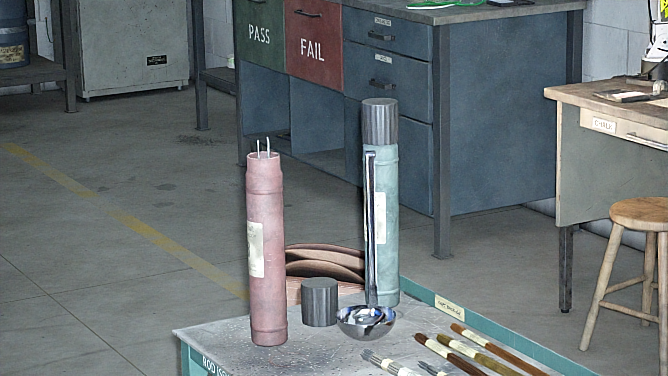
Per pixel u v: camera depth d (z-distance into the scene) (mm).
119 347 4856
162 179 6891
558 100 4822
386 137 2682
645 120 4468
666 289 4515
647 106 4572
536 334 4890
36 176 6992
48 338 4949
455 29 5542
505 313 5087
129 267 5653
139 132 7823
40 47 8864
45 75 8218
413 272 5526
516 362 2478
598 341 4819
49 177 6969
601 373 4562
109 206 6471
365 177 2717
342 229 6070
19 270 5646
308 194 6591
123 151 7429
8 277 5569
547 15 5730
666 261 4513
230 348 2589
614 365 4622
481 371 2429
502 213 6243
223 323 2709
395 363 2461
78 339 4934
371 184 2594
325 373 2472
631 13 5562
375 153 2593
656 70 4864
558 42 5783
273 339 2588
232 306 5211
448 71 5512
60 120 8141
